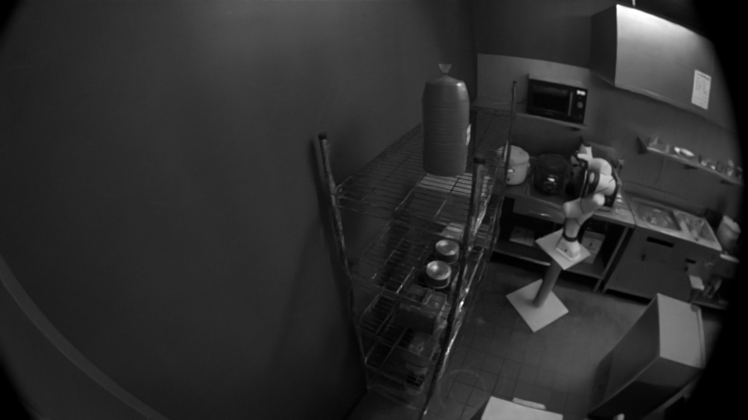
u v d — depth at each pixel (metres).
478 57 2.208
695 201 1.279
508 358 1.684
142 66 0.344
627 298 1.722
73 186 0.287
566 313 1.857
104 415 0.213
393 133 1.132
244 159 0.577
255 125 0.581
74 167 0.284
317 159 0.780
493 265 2.529
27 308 0.190
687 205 1.355
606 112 1.705
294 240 0.770
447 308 1.457
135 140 0.370
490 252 1.939
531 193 2.024
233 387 0.650
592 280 2.050
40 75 0.195
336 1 0.679
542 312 1.932
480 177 0.531
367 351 1.457
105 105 0.309
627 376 0.851
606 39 1.114
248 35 0.499
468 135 0.793
